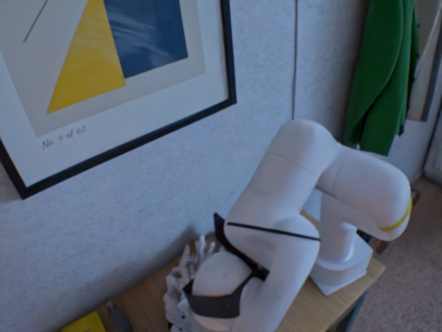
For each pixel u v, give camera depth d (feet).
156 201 2.501
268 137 3.013
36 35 1.488
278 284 1.195
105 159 1.990
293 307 2.383
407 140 5.445
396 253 5.486
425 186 6.705
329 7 2.738
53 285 2.239
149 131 2.138
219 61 2.238
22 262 2.002
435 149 6.304
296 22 2.562
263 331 1.200
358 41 3.229
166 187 2.501
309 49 2.818
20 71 1.514
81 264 2.319
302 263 1.209
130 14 1.734
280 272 1.202
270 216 1.271
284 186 1.289
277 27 2.477
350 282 2.472
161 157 2.341
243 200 1.352
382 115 3.198
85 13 1.588
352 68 3.373
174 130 2.215
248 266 1.437
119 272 2.593
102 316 2.481
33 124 1.671
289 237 1.223
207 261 1.354
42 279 2.157
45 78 1.609
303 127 1.324
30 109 1.628
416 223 5.945
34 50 1.514
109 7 1.649
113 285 2.616
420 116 3.888
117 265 2.546
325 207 2.146
